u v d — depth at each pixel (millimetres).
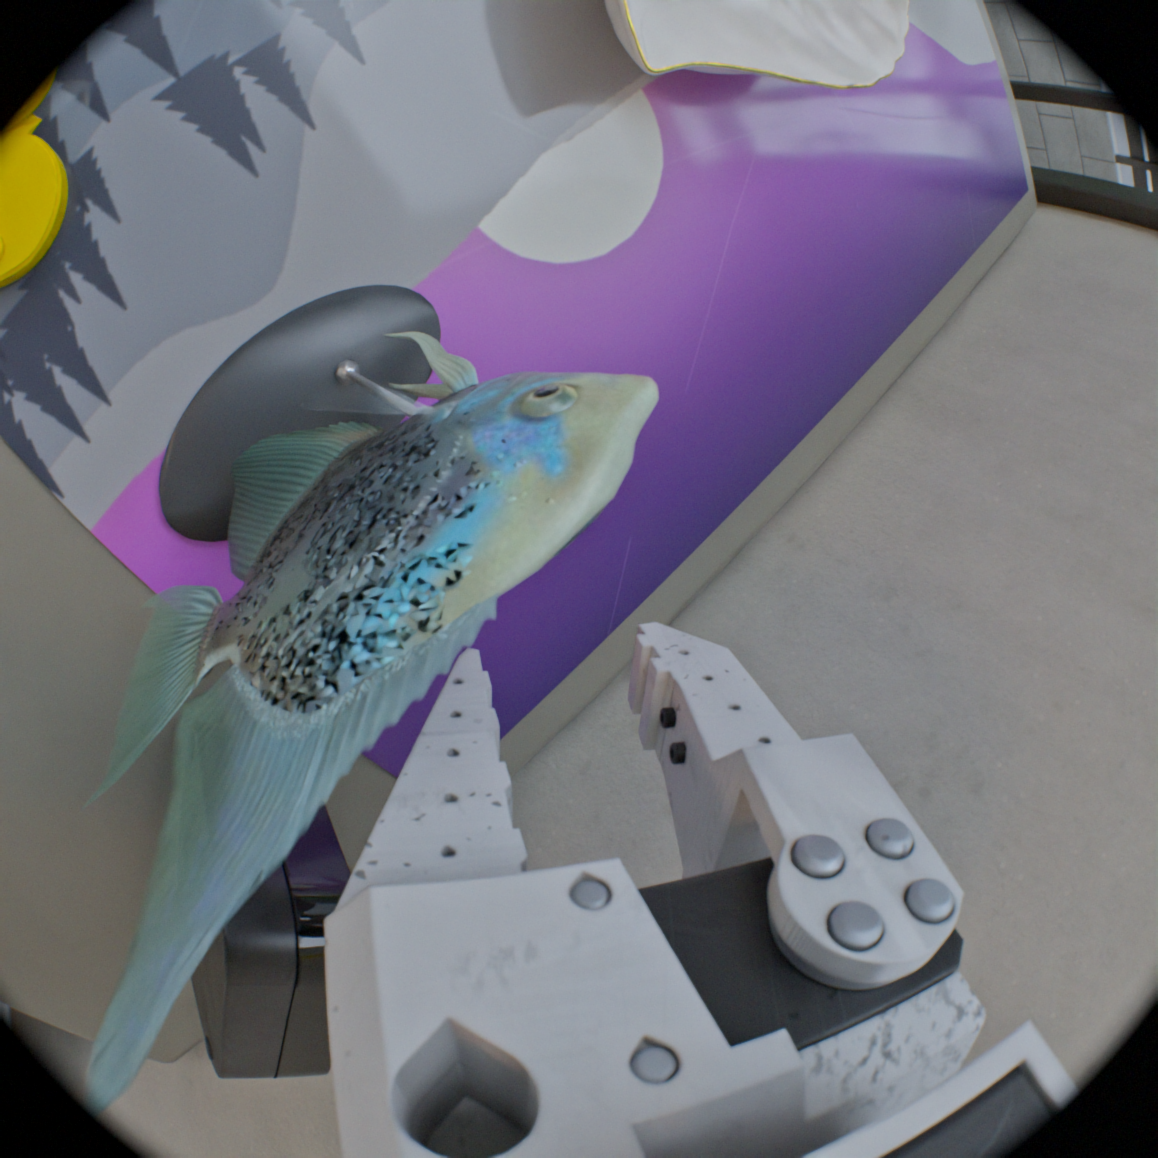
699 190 199
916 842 61
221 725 176
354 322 159
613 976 51
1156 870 126
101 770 167
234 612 93
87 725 160
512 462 75
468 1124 53
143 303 127
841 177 229
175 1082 240
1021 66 1630
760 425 261
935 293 297
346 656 71
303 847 145
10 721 142
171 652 99
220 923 55
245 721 75
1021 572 226
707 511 264
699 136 188
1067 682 188
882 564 267
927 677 224
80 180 101
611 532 241
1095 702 176
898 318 286
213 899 56
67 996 181
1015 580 225
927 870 57
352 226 149
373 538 78
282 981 119
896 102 226
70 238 107
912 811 196
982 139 273
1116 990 111
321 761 64
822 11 163
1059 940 136
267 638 81
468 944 53
